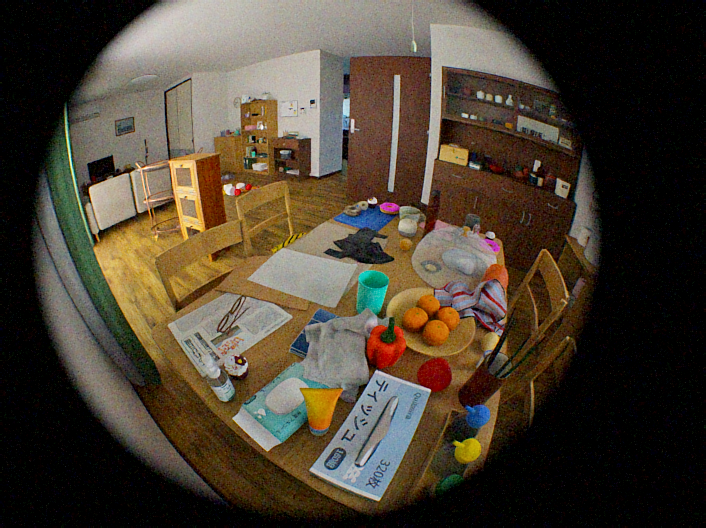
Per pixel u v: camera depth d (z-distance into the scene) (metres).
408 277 0.751
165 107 5.147
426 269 0.772
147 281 1.756
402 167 2.820
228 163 5.050
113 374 0.658
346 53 3.517
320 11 1.781
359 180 3.238
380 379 0.395
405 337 0.532
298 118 4.149
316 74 3.573
